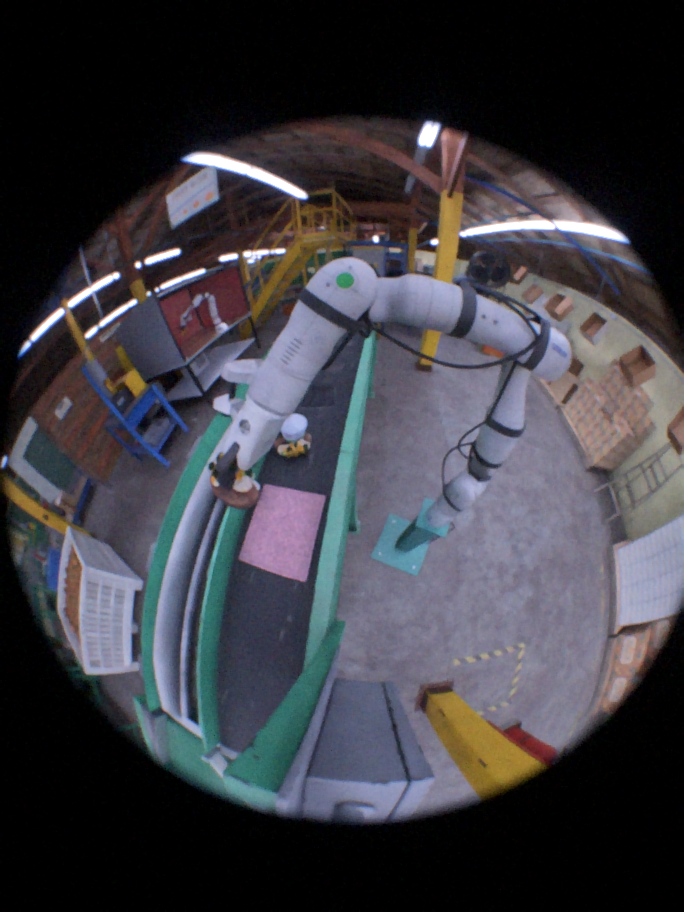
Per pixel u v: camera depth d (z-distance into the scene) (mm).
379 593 1170
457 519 1424
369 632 1026
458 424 1956
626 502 1057
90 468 1123
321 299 148
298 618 441
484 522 1394
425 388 2281
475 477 484
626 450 1008
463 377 2478
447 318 168
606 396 1180
